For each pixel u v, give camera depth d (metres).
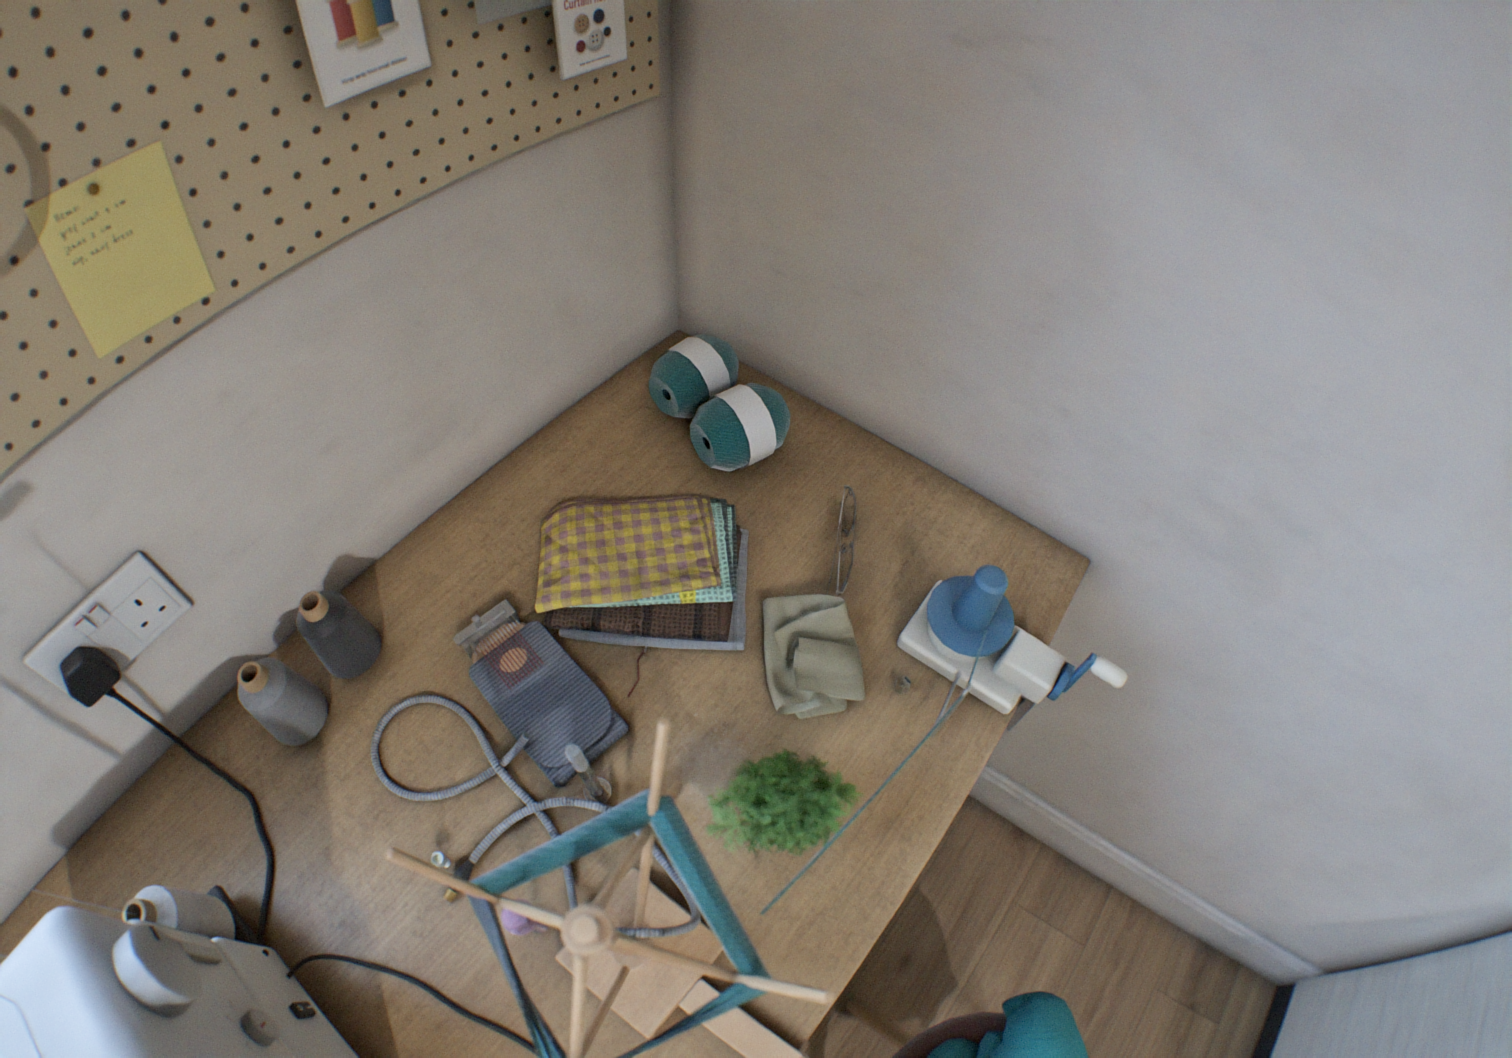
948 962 1.127
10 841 0.394
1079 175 0.514
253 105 0.355
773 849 0.562
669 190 0.806
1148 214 0.497
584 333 0.824
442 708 0.615
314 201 0.436
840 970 0.501
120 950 0.248
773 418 0.780
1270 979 1.067
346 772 0.564
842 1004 1.076
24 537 0.353
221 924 0.412
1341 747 0.675
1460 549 0.459
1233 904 1.019
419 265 0.575
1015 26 0.461
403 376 0.626
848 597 0.724
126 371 0.369
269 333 0.479
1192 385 0.566
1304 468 0.534
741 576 0.727
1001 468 0.781
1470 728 0.531
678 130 0.743
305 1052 0.348
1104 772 1.022
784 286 0.809
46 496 0.360
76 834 0.467
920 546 0.770
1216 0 0.358
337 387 0.565
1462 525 0.447
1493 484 0.409
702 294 0.908
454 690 0.628
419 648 0.651
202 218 0.368
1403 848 0.682
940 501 0.813
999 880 1.225
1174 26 0.389
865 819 0.582
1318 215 0.406
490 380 0.732
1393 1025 0.693
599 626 0.662
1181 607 0.728
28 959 0.213
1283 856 0.857
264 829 0.518
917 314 0.718
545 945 0.496
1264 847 0.875
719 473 0.817
